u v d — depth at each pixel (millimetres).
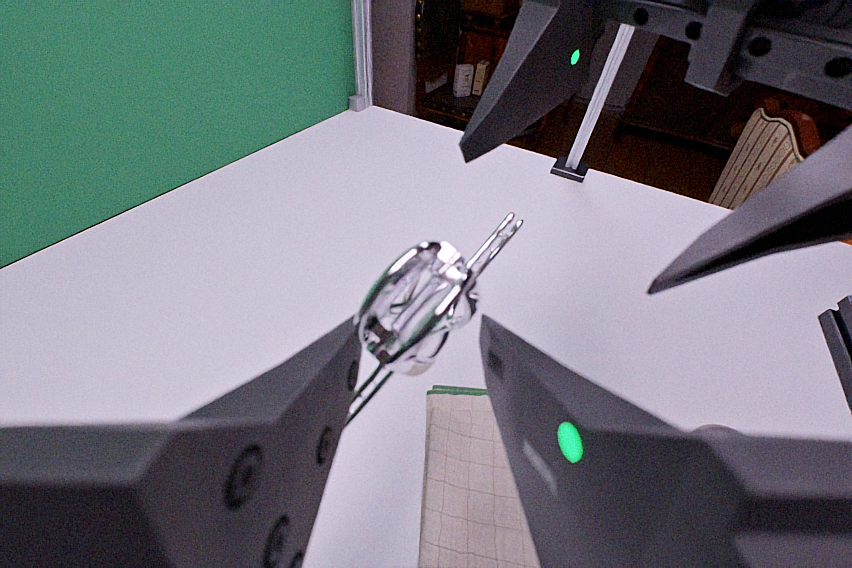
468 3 1980
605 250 485
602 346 368
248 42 533
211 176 554
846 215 98
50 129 382
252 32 532
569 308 404
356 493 259
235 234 458
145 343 336
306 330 359
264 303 380
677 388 339
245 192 528
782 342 388
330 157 624
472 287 94
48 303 362
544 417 68
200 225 467
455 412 301
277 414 57
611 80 524
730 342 383
